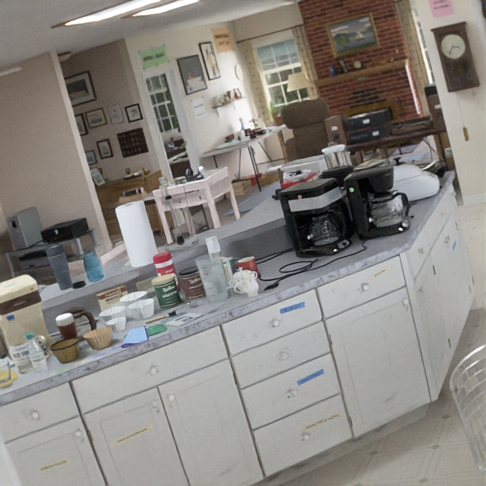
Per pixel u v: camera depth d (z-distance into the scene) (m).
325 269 3.959
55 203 10.266
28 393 3.432
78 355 3.624
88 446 3.568
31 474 3.481
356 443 4.174
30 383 3.442
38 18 6.102
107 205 11.605
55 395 3.498
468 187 8.482
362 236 4.269
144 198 9.944
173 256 4.318
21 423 3.452
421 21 8.177
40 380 3.448
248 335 3.799
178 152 15.168
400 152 12.713
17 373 3.628
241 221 4.724
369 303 4.016
